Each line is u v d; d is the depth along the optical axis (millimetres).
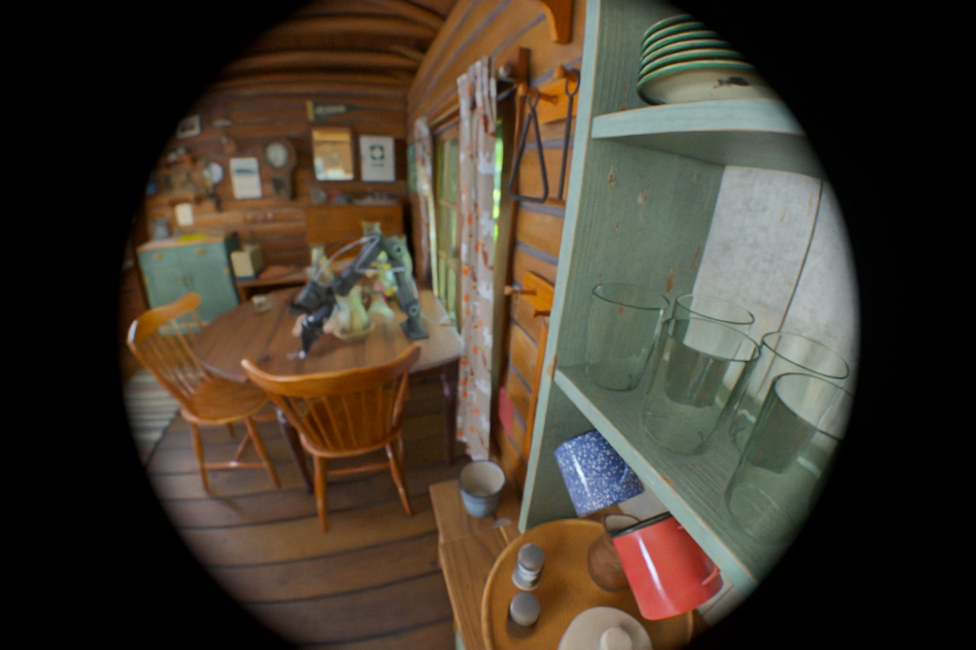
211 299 2768
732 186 324
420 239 2820
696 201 335
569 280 323
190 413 1219
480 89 751
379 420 1149
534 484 451
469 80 815
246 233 2954
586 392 327
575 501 350
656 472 236
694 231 352
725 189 333
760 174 292
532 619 323
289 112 2654
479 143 809
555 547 463
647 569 251
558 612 379
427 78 1935
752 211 308
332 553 1214
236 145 2608
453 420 1534
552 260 769
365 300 1666
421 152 1666
